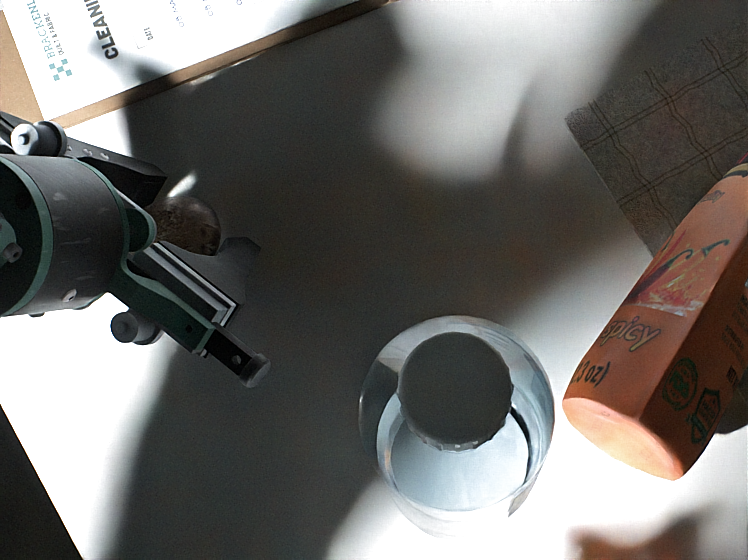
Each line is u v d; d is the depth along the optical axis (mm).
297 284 622
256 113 638
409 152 634
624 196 627
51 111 633
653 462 570
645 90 637
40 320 618
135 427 609
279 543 600
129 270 514
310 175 632
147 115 637
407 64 643
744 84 638
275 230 627
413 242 626
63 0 643
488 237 627
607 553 600
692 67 639
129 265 525
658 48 645
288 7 643
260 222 628
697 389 513
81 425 609
